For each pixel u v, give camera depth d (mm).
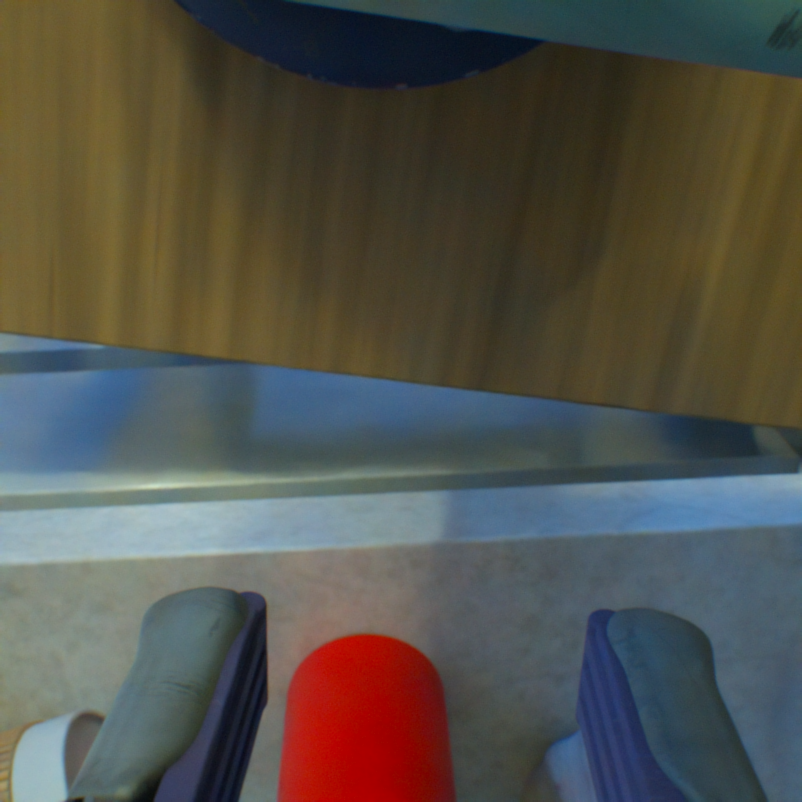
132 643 355
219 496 416
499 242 359
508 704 370
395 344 372
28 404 498
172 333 368
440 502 367
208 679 104
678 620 117
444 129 343
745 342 377
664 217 357
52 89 334
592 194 353
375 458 429
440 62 291
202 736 97
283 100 338
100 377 529
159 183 347
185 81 334
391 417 468
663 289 367
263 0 283
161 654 108
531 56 335
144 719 98
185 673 104
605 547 346
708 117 344
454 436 446
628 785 96
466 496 370
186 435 458
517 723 374
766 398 386
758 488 368
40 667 357
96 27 327
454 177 349
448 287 365
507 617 355
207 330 368
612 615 118
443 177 349
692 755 96
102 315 364
